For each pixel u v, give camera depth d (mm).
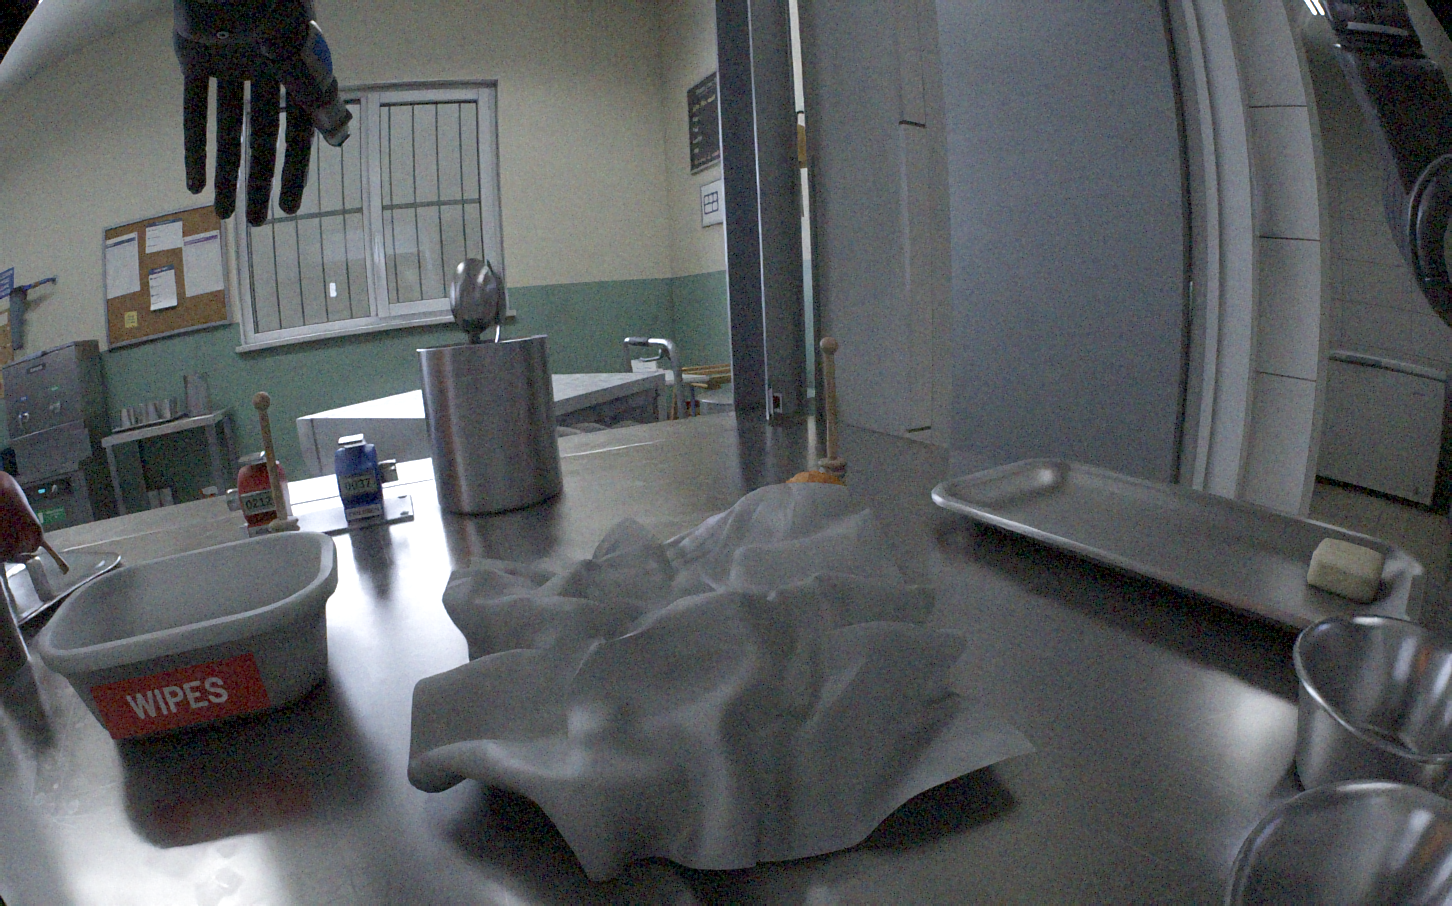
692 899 139
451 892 137
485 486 438
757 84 641
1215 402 1201
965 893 133
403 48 2615
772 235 693
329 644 262
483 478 436
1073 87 1271
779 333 724
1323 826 90
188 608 235
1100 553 280
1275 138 956
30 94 1388
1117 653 228
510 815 167
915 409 620
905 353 609
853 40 569
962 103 1568
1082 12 1175
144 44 1840
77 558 348
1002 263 1596
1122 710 193
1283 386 1091
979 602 283
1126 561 268
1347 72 157
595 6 3027
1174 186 1134
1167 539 326
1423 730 120
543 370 455
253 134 266
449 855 150
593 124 3210
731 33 690
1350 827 87
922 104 549
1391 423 2591
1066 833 146
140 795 146
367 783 175
